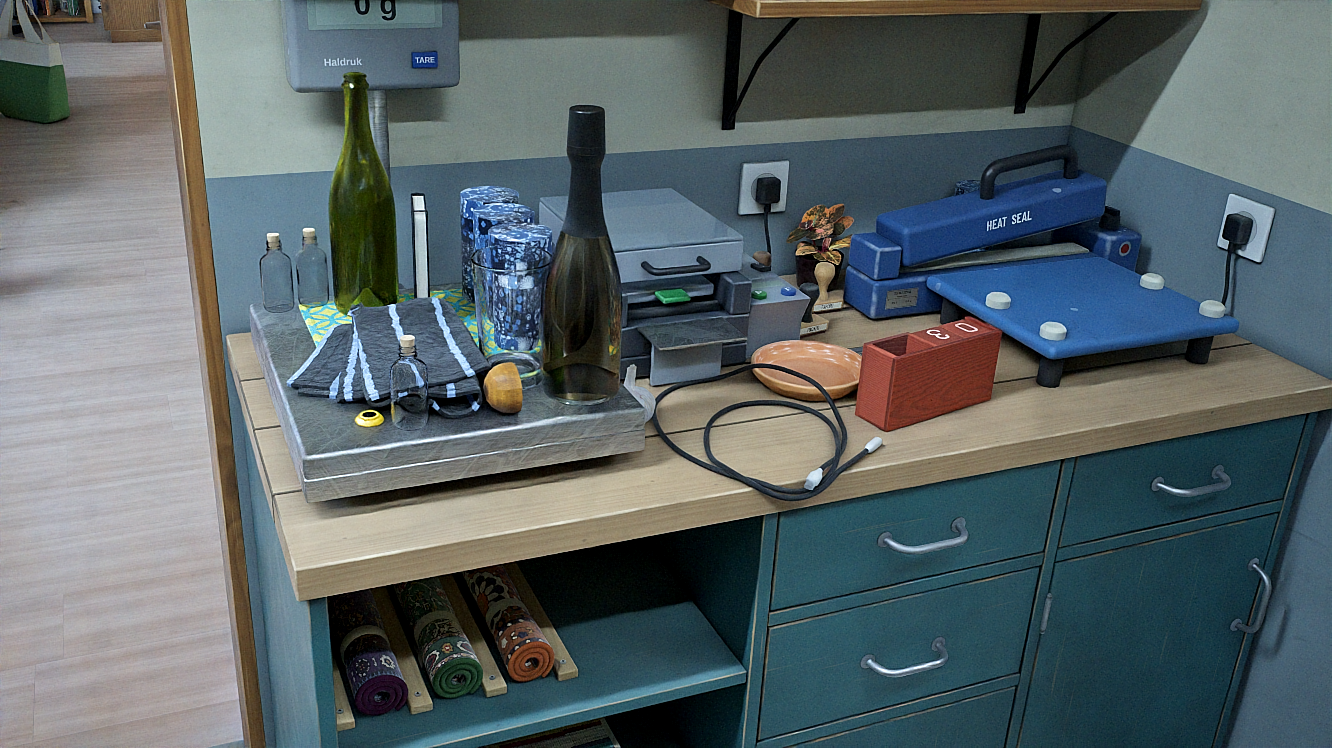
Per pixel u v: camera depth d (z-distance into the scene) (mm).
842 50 1983
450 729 1437
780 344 1750
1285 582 1920
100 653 2494
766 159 2007
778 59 1944
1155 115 2041
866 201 2116
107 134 6175
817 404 1636
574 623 1634
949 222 1891
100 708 2346
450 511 1348
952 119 2119
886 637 1631
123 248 4672
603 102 1858
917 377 1563
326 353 1486
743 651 1565
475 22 1736
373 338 1470
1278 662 1951
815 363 1738
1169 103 2011
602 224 1352
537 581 1719
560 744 1633
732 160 1983
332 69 1597
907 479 1515
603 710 1490
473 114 1787
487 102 1788
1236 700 2039
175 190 5372
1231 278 1942
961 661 1710
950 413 1629
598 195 1339
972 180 2146
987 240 1933
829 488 1471
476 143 1806
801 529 1496
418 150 1776
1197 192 1982
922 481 1526
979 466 1555
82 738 2271
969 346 1602
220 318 1760
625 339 1645
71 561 2784
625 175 1920
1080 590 1749
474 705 1477
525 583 1692
